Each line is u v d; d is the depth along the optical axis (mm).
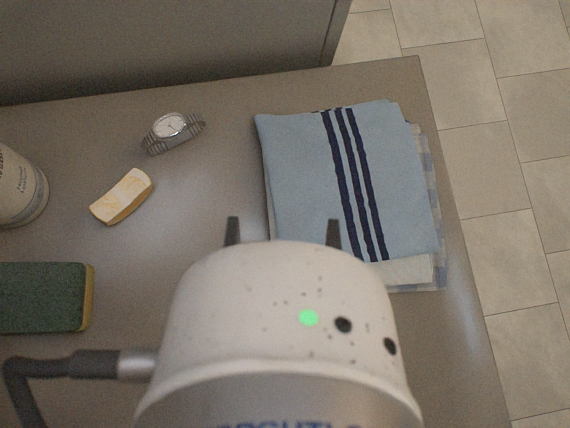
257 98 516
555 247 1446
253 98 516
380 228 482
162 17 428
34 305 425
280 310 125
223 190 493
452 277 496
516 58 1562
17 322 421
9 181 396
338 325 124
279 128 495
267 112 514
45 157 484
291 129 500
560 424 1344
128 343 456
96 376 137
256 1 429
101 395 445
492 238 1434
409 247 478
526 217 1457
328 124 509
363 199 487
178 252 477
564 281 1427
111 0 394
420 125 527
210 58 510
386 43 1532
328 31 505
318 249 146
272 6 441
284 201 474
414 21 1556
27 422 138
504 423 472
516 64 1557
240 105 513
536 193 1475
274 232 475
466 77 1533
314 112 517
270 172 474
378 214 485
